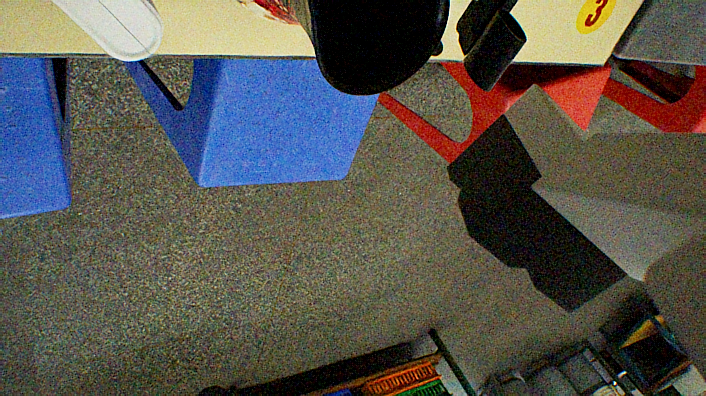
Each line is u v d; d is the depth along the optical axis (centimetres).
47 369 167.0
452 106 167.6
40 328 153.2
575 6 52.2
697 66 145.2
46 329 154.6
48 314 150.8
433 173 187.6
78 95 111.3
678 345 395.6
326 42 27.7
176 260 159.4
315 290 205.6
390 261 215.9
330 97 81.6
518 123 5.9
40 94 61.1
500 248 5.6
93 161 123.7
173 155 132.9
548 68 107.3
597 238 5.3
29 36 32.1
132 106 118.7
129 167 129.4
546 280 5.9
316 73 77.3
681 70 216.3
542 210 5.4
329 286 208.2
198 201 147.2
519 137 5.8
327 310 220.3
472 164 6.2
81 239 137.8
